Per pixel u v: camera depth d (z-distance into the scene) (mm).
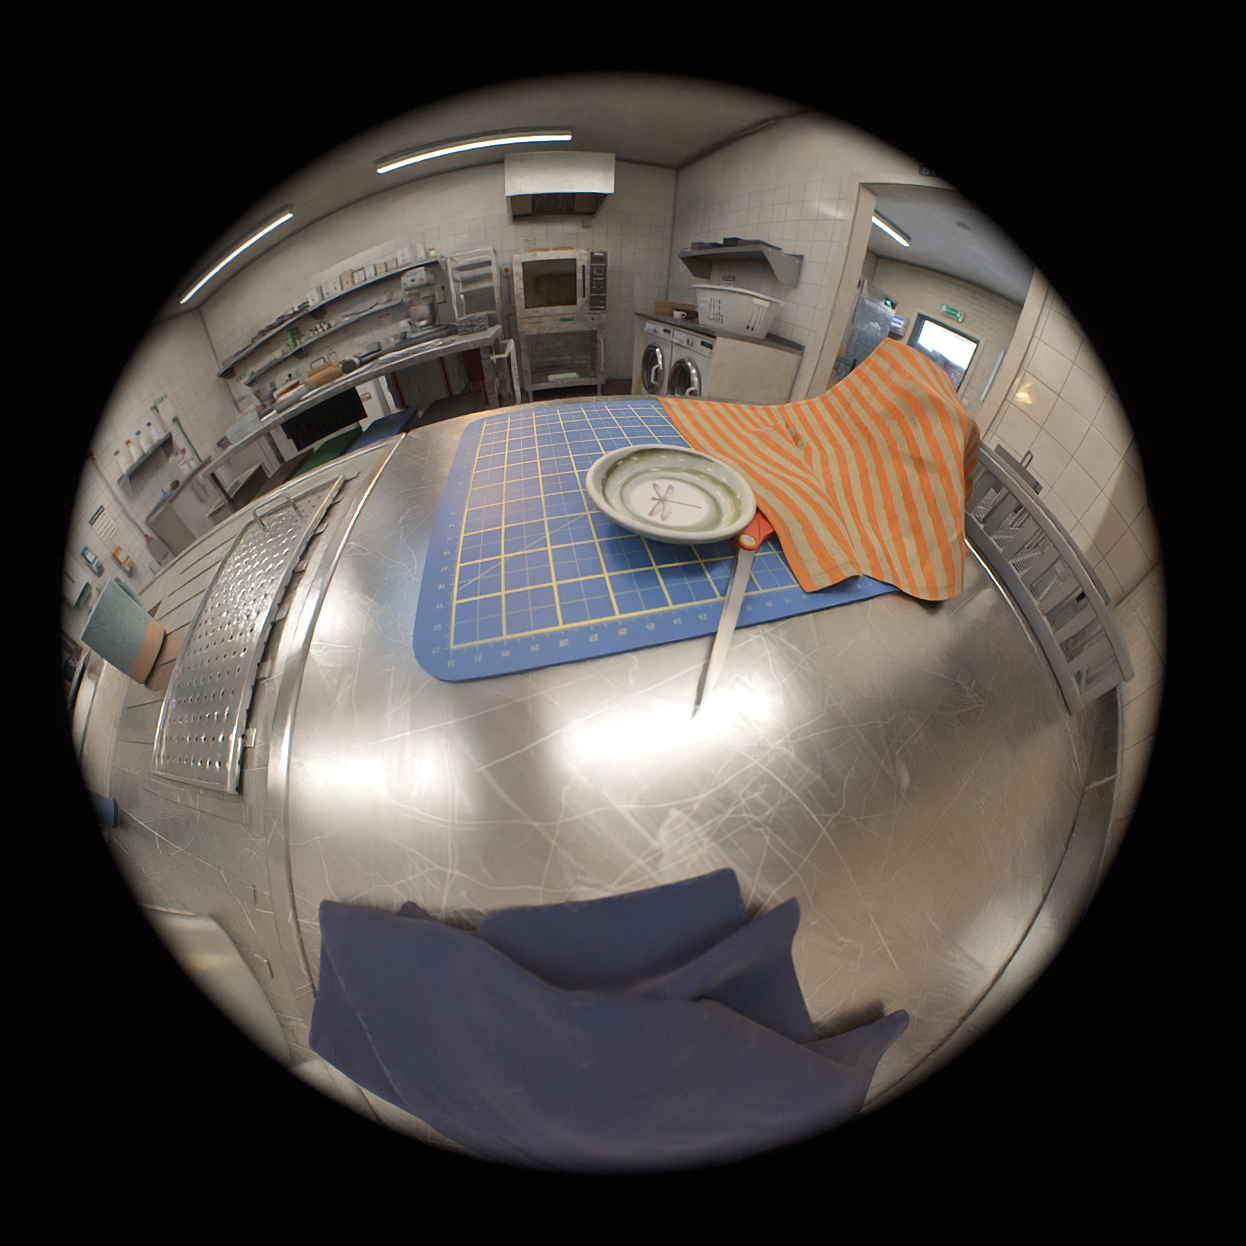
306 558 171
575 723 116
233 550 179
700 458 183
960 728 107
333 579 154
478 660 126
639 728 116
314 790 88
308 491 217
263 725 102
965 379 1388
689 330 1367
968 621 151
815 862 84
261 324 911
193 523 1025
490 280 1781
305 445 1306
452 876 81
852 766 104
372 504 197
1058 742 82
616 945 70
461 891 78
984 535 203
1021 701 110
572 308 1848
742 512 156
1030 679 120
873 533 186
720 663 122
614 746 112
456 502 187
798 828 92
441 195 780
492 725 114
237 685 107
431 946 54
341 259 905
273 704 110
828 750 109
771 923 58
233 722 94
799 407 290
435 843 87
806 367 1243
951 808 84
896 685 124
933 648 137
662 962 66
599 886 84
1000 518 175
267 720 104
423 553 164
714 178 735
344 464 257
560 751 110
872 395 202
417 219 922
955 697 118
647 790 103
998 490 357
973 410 1493
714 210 1010
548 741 112
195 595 151
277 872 61
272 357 1306
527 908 76
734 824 95
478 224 1203
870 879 76
